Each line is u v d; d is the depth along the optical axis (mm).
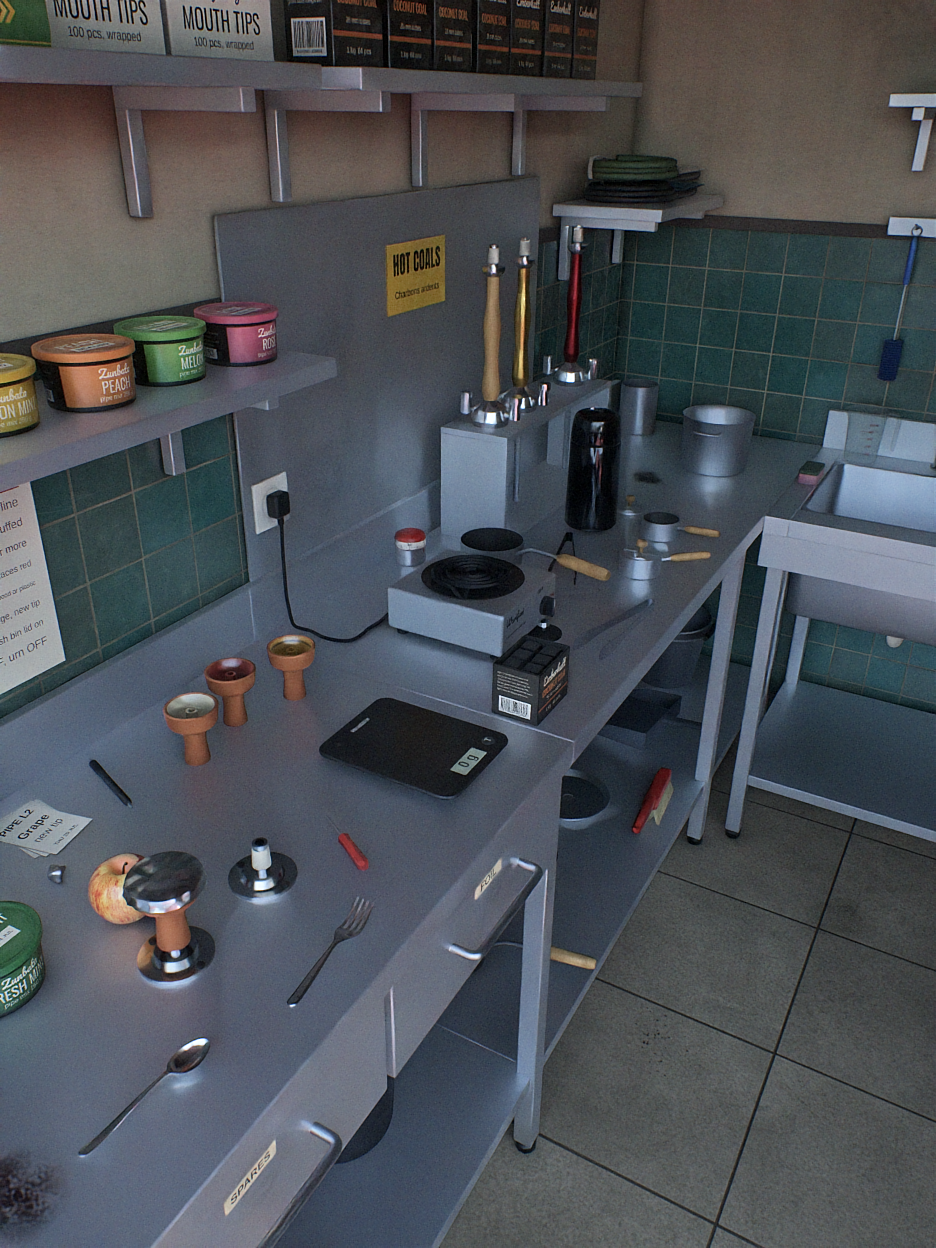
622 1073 1992
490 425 1989
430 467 2076
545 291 2374
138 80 967
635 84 1978
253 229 1465
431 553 2017
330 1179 1581
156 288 1347
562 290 2454
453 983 1254
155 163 1298
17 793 1307
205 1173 848
